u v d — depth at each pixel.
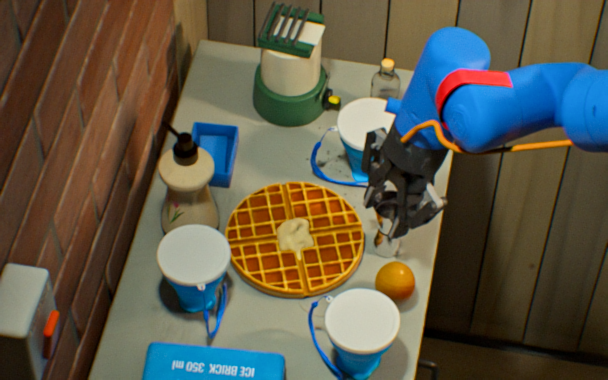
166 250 1.799
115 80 1.776
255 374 1.762
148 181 2.047
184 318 1.849
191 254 1.796
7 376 1.445
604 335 2.725
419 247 1.924
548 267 2.597
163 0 1.958
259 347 1.825
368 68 2.117
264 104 2.031
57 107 1.538
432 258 1.914
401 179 1.790
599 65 2.197
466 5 2.155
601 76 1.497
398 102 1.737
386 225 1.862
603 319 2.688
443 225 2.563
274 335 1.836
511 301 2.697
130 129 1.878
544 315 2.710
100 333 1.896
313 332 1.825
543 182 2.426
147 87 1.951
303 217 1.928
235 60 2.121
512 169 2.415
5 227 1.425
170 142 2.025
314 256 1.896
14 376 1.442
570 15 2.132
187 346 1.785
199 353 1.778
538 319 2.723
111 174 1.815
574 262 2.572
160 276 1.888
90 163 1.710
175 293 1.872
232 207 1.958
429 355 2.809
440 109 1.659
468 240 2.583
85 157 1.683
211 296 1.846
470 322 2.802
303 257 1.889
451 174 2.454
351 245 1.903
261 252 1.899
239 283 1.883
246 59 2.123
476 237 2.572
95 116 1.698
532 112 1.639
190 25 2.150
